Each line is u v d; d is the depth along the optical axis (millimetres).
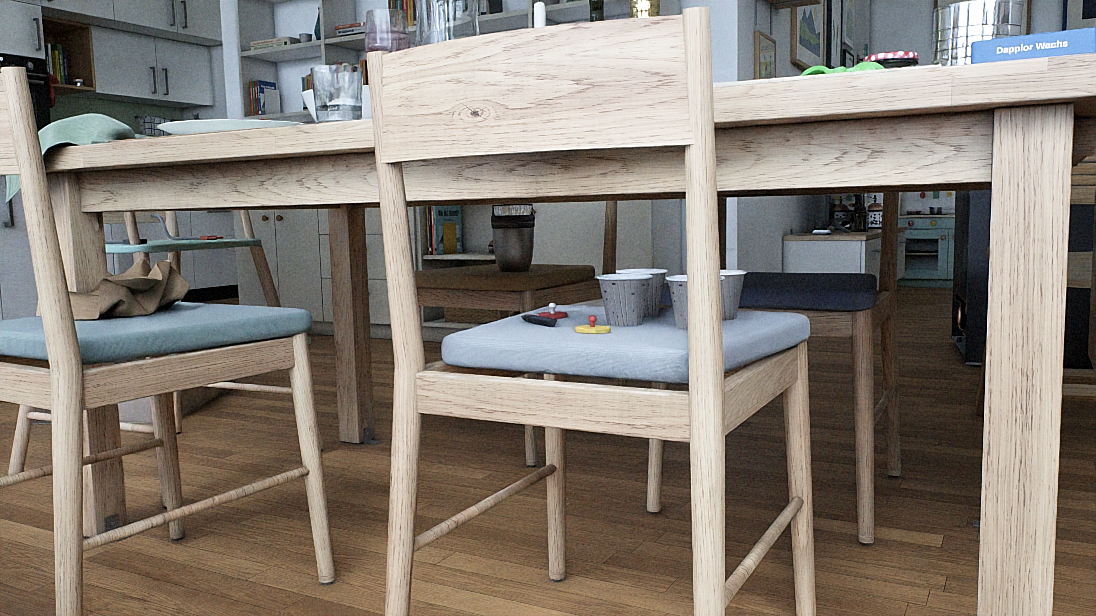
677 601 1391
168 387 1235
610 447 2299
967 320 3260
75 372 1113
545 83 874
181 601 1435
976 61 890
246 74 4763
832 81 931
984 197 3194
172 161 1435
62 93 6119
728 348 995
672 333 1066
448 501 1900
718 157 1064
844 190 1732
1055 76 834
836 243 4374
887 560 1530
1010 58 873
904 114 950
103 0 5788
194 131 1481
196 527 1777
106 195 1621
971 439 2292
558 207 3796
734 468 2089
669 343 987
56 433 1107
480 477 2066
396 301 1050
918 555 1548
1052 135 875
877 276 4702
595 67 854
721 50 3742
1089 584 1416
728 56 3731
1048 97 839
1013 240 902
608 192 1138
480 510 1236
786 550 1585
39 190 1070
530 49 877
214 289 6720
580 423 964
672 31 832
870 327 1575
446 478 2065
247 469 2179
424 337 4293
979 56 888
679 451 2246
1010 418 921
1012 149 893
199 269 6531
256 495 1973
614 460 2179
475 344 1064
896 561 1525
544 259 3858
